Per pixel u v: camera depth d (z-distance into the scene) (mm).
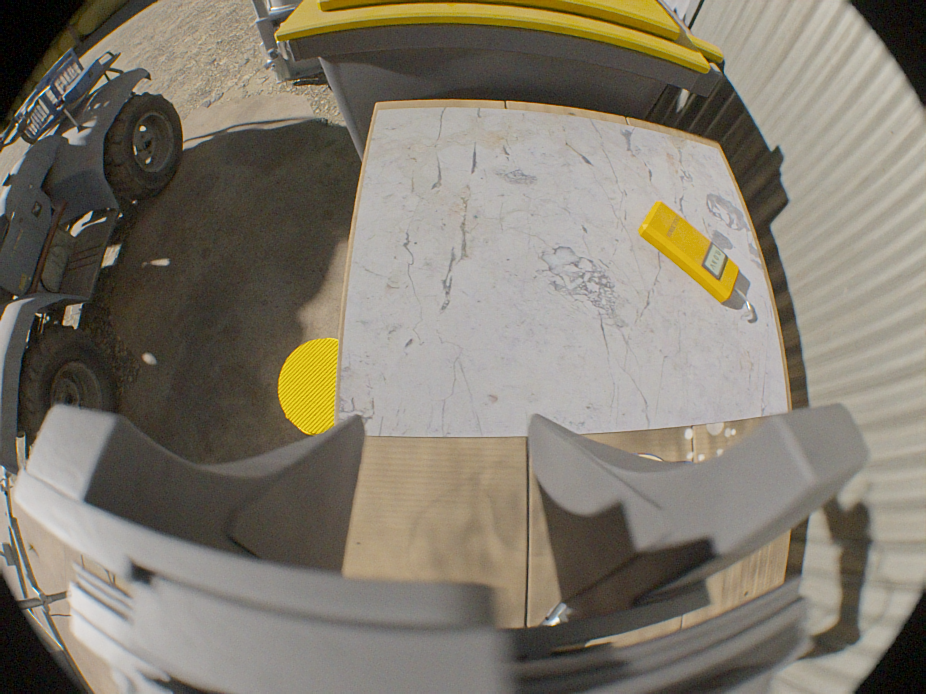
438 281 412
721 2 529
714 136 805
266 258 1348
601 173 462
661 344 404
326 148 1495
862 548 314
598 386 389
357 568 335
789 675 333
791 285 605
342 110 592
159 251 1351
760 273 439
